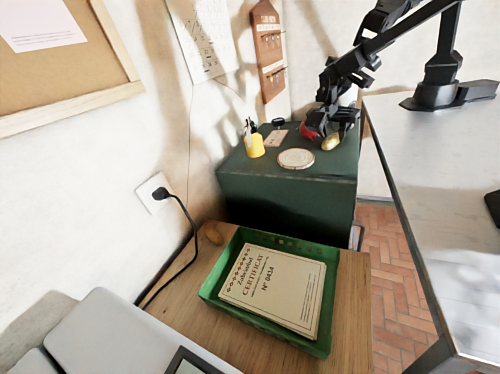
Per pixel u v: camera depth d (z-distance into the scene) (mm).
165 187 510
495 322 235
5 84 261
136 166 447
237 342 367
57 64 304
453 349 228
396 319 966
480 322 238
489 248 304
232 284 448
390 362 850
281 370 323
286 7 1137
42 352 246
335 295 398
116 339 235
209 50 615
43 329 329
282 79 1194
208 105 648
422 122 680
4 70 259
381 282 1113
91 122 361
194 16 548
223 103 721
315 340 342
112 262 419
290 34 1207
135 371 205
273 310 387
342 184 479
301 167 551
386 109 841
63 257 344
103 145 383
